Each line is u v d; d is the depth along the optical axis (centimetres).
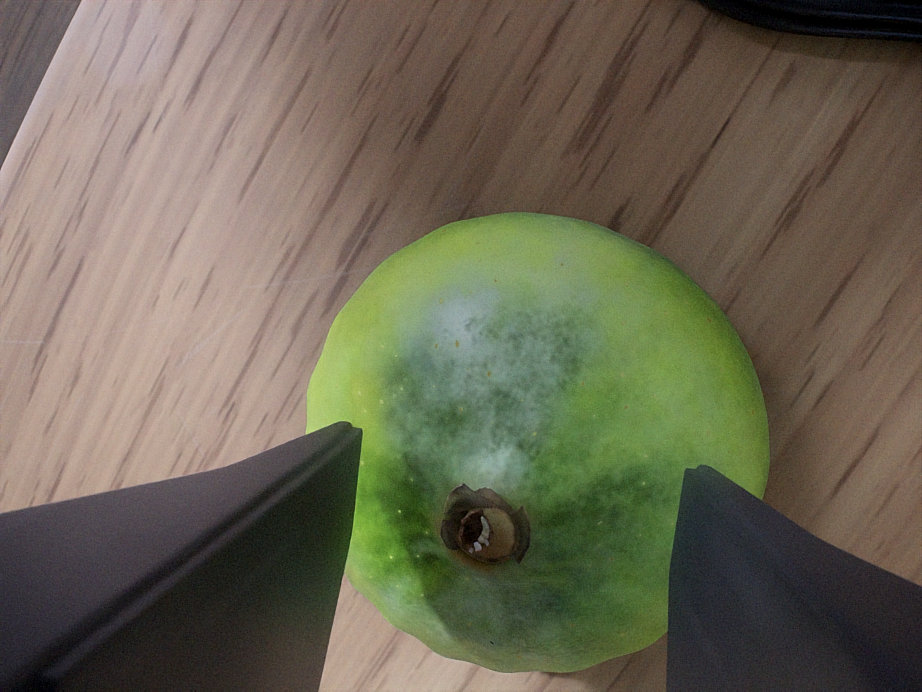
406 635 16.9
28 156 16.9
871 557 15.3
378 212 15.9
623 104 15.0
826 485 15.3
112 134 16.6
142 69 16.3
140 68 16.3
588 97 15.1
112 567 5.9
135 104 16.4
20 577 5.6
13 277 17.3
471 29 15.3
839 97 14.4
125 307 17.0
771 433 15.3
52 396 17.5
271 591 8.1
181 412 17.1
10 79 103.2
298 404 16.7
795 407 15.2
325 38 15.7
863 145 14.5
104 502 7.2
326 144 15.9
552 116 15.2
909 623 6.5
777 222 14.9
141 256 16.8
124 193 16.7
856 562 7.8
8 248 17.3
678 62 14.8
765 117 14.7
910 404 14.9
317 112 15.9
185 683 6.3
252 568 7.5
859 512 15.2
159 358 17.0
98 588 5.6
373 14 15.5
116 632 5.2
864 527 15.3
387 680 17.1
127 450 17.4
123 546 6.3
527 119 15.3
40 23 101.7
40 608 5.2
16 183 17.1
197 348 16.9
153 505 7.3
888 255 14.6
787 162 14.7
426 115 15.6
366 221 16.0
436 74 15.5
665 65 14.8
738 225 15.0
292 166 16.1
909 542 15.2
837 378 15.0
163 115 16.4
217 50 16.0
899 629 6.3
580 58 15.0
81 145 16.7
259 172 16.2
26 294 17.3
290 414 16.7
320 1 15.6
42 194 17.0
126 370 17.2
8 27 102.4
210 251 16.6
